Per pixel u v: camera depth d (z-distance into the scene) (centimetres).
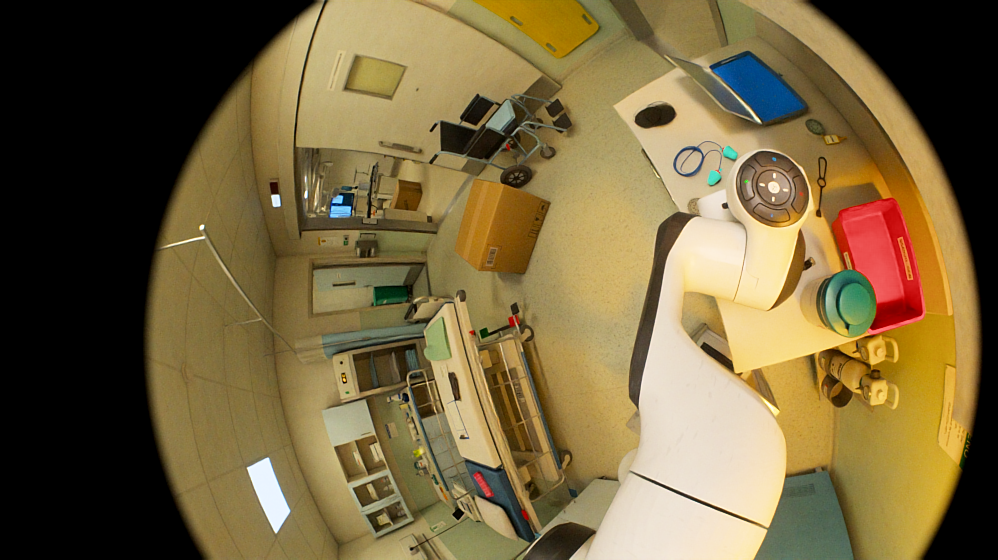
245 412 73.7
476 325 281.3
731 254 19.4
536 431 186.7
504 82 126.0
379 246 293.9
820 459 78.4
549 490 161.9
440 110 132.6
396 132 132.7
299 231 165.1
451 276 310.7
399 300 436.6
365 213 640.1
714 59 26.4
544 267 196.2
